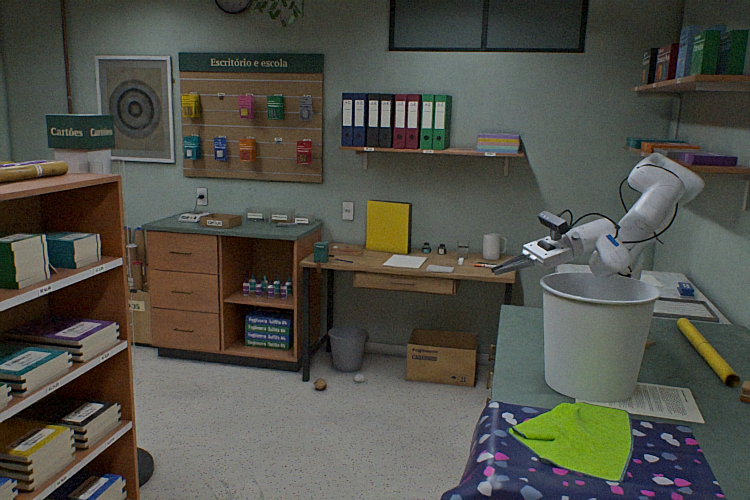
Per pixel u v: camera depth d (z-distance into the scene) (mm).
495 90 4021
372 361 4398
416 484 2976
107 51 4526
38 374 2040
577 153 3993
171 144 4539
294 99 4285
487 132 4083
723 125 2821
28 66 4682
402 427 3502
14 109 4778
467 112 4085
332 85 4234
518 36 4043
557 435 1464
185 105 4368
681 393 1745
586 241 1723
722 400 1711
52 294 2510
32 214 2400
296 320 4061
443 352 4021
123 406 2545
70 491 2442
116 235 2396
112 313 2469
